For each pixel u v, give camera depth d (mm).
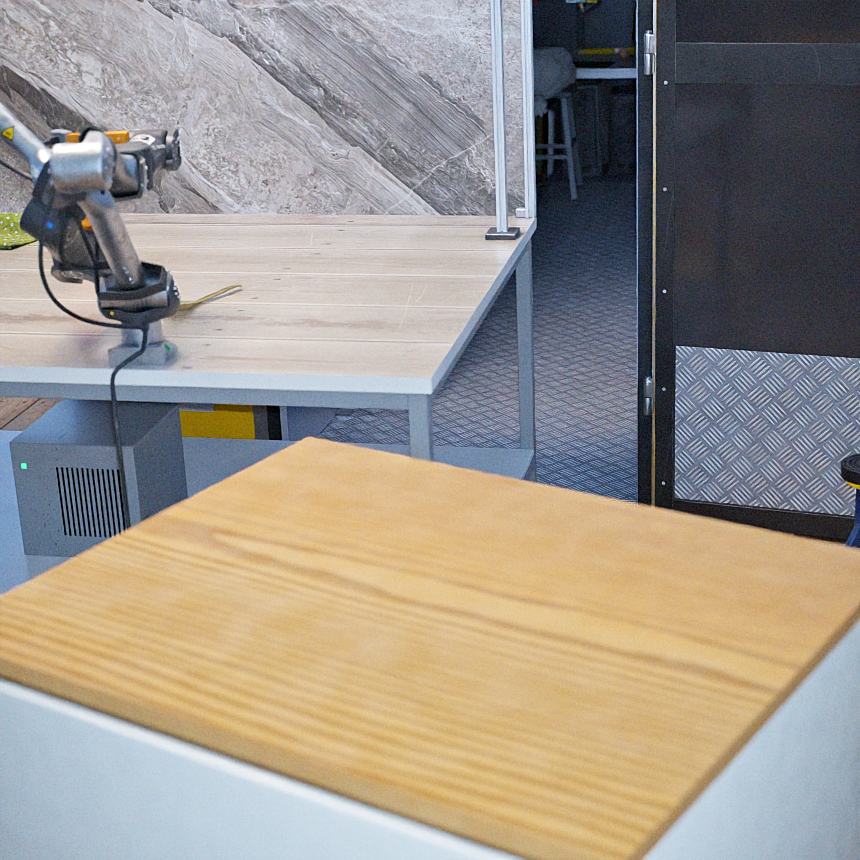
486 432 4340
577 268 5838
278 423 3950
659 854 1294
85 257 2672
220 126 3520
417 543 1790
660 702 1453
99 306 2609
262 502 1916
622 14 7361
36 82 3573
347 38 3399
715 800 1375
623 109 7143
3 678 1589
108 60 3522
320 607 1656
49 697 1553
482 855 1289
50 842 1603
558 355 4924
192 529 1852
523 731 1418
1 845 1653
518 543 1778
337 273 3080
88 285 3076
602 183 7126
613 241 6176
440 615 1628
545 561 1733
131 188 2501
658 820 1286
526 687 1488
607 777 1346
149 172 2589
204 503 1921
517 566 1725
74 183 2286
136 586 1721
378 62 3403
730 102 3372
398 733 1424
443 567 1731
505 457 3544
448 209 3479
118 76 3529
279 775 1407
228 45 3456
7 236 3456
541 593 1664
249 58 3456
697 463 3661
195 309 2894
